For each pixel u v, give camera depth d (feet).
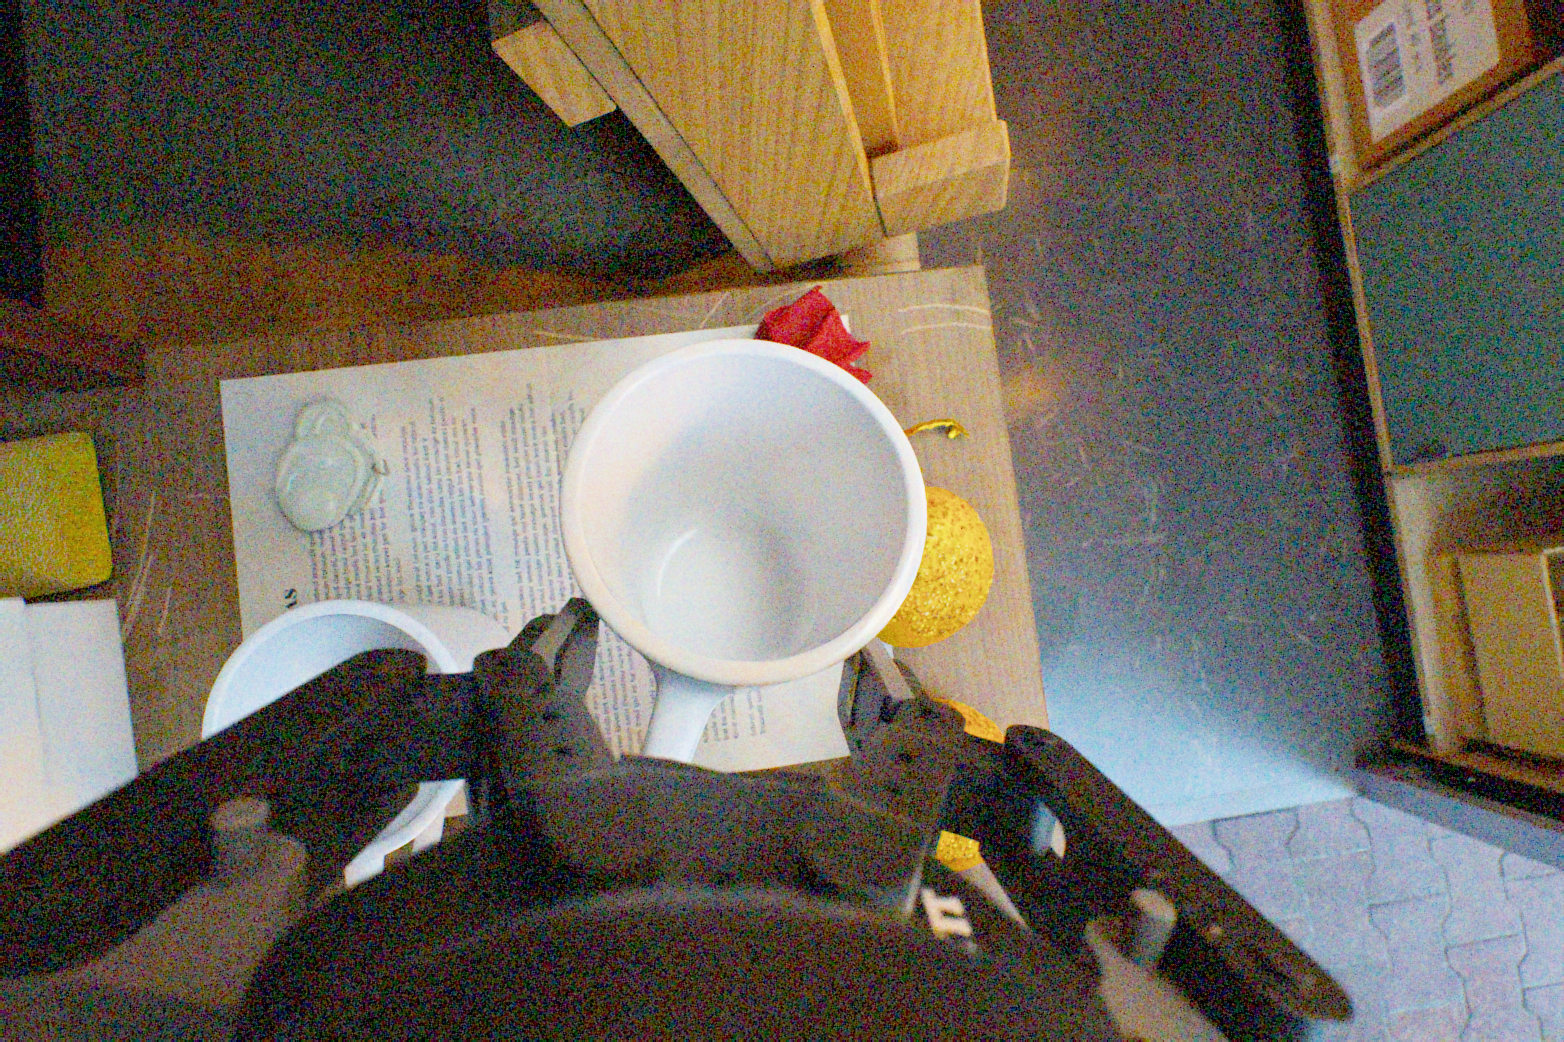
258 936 0.212
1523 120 3.052
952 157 0.933
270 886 0.231
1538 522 3.881
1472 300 3.340
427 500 0.997
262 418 0.988
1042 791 0.346
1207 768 3.998
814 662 0.442
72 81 1.255
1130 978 0.252
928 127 1.039
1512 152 3.107
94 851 0.200
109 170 1.250
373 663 0.345
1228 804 3.992
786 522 0.755
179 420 0.983
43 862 0.192
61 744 0.855
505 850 0.237
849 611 0.558
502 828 0.247
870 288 1.060
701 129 0.769
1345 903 4.028
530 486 1.007
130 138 1.256
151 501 0.974
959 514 0.945
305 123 1.278
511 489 1.005
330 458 0.972
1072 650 3.985
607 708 0.997
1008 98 4.146
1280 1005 0.219
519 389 1.014
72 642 0.891
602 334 1.029
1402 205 3.611
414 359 1.009
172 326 1.242
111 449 0.975
